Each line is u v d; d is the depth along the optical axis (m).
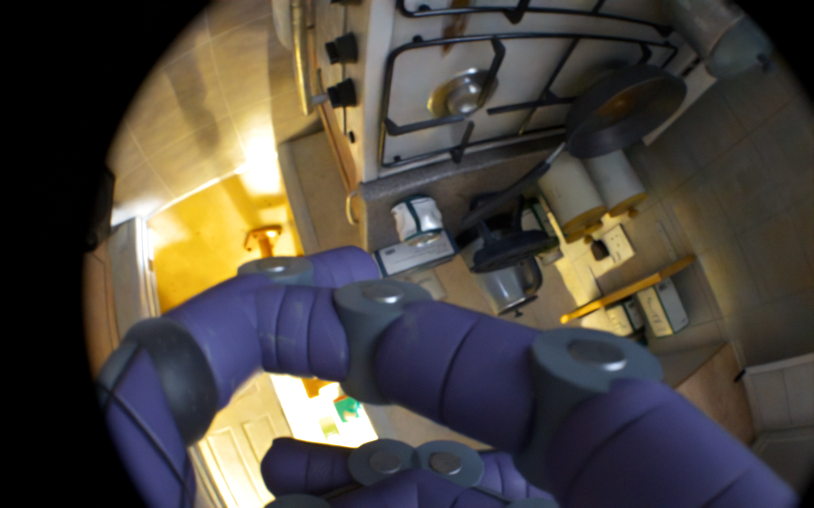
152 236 1.496
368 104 0.403
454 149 0.583
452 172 0.625
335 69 0.472
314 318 0.067
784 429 0.592
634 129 0.640
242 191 1.696
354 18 0.317
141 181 1.110
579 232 0.834
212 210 1.678
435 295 0.955
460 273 1.598
